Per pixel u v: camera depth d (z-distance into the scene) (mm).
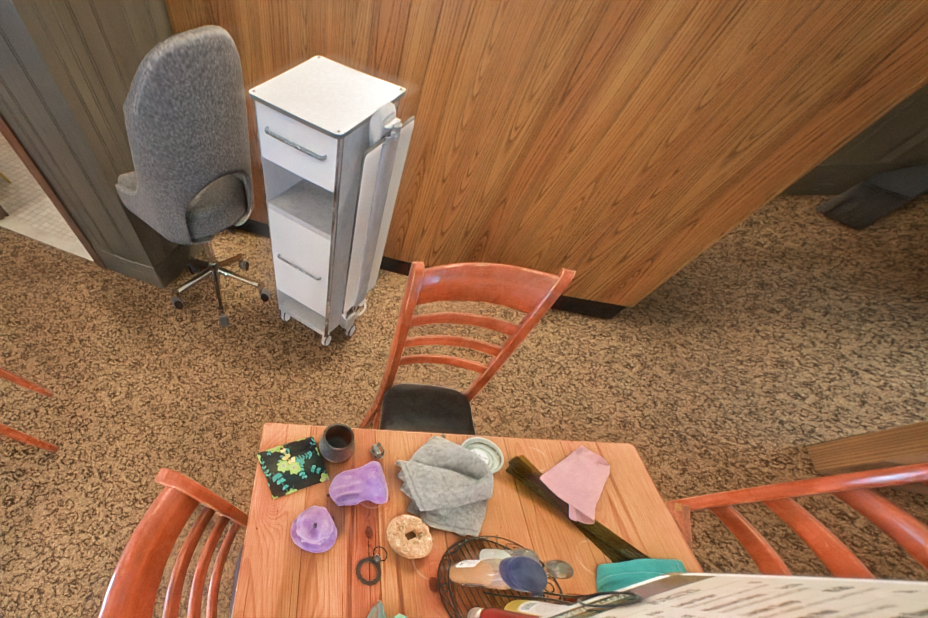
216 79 1049
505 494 576
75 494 1335
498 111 1367
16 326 1760
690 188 1390
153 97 998
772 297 1935
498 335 1826
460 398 1027
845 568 645
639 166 1375
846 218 2163
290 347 1758
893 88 1173
